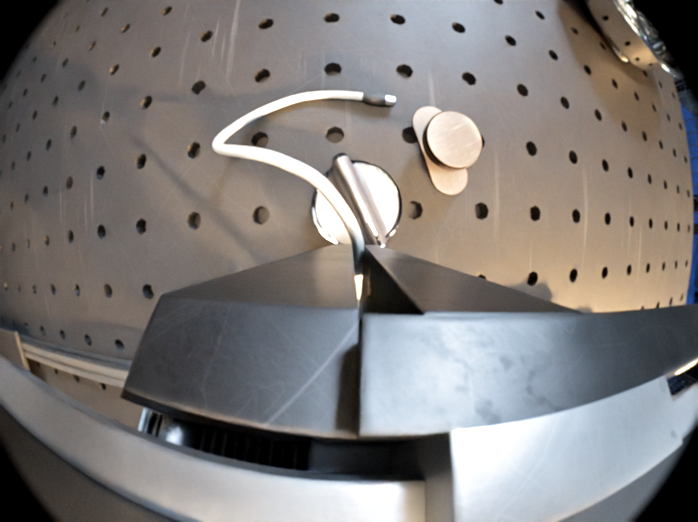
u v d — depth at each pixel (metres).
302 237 0.173
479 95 0.160
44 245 0.168
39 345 0.169
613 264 0.180
